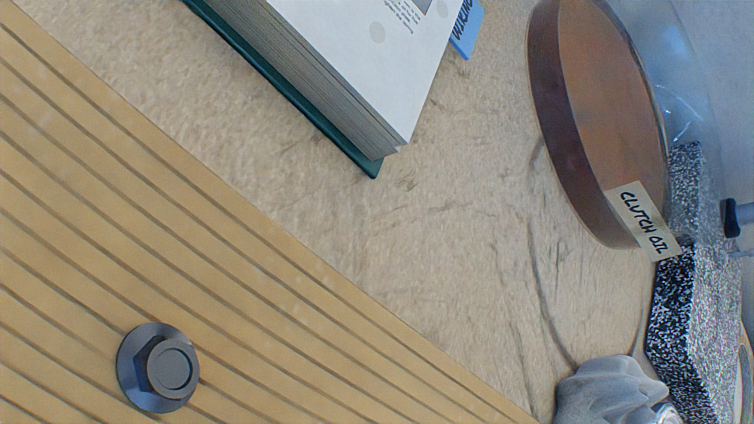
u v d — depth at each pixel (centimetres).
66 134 7.6
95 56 14.8
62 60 7.7
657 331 37.1
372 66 19.5
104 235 7.8
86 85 8.0
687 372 36.6
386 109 19.6
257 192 18.0
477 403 12.9
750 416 57.6
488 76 28.8
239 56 18.4
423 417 11.6
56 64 7.6
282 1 17.2
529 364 26.7
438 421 11.9
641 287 38.5
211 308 8.9
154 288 8.3
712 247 43.8
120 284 7.9
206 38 17.6
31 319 6.8
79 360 7.2
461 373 12.7
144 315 8.1
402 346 11.6
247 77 18.5
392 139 20.1
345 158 20.9
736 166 50.3
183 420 8.1
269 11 17.1
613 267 35.4
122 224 8.1
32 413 6.5
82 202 7.7
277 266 9.9
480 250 25.5
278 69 19.0
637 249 39.0
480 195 26.3
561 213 31.5
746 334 68.8
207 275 8.9
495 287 25.8
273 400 9.3
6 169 6.9
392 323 11.5
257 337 9.3
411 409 11.4
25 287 6.9
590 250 33.3
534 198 29.6
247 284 9.4
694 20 41.3
